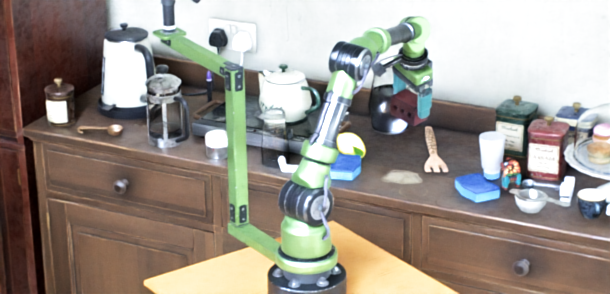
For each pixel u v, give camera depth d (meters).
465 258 3.752
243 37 4.352
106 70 4.252
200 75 4.458
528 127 3.942
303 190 3.277
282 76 4.070
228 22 4.389
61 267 4.363
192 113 4.294
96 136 4.153
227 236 4.062
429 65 3.638
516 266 3.655
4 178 4.368
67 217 4.286
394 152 4.022
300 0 4.270
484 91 4.117
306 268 3.303
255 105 4.216
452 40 4.106
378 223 3.828
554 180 3.841
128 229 4.203
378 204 3.791
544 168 3.837
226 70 3.364
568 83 4.002
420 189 3.808
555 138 3.798
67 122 4.213
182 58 4.517
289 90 4.055
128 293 4.290
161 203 4.113
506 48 4.045
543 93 4.044
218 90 4.449
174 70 4.493
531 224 3.622
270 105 4.071
